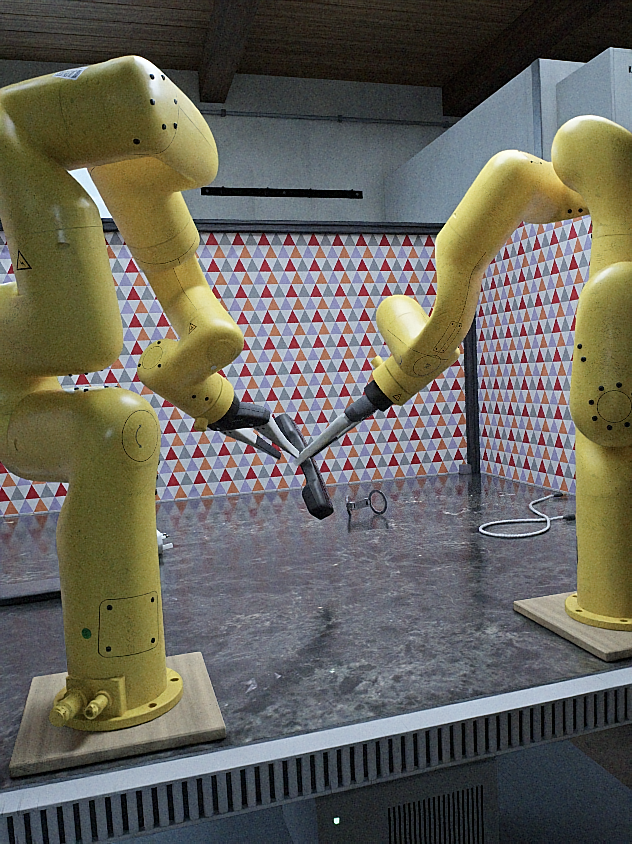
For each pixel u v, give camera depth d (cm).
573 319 163.3
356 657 79.1
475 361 207.7
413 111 363.1
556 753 168.8
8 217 58.3
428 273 204.8
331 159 352.8
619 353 72.0
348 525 147.3
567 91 219.7
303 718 65.6
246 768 58.7
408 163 328.4
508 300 189.4
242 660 79.8
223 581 111.2
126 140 60.6
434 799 126.7
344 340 198.6
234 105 338.1
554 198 92.8
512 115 240.5
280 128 344.8
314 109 348.9
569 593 93.6
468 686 70.5
